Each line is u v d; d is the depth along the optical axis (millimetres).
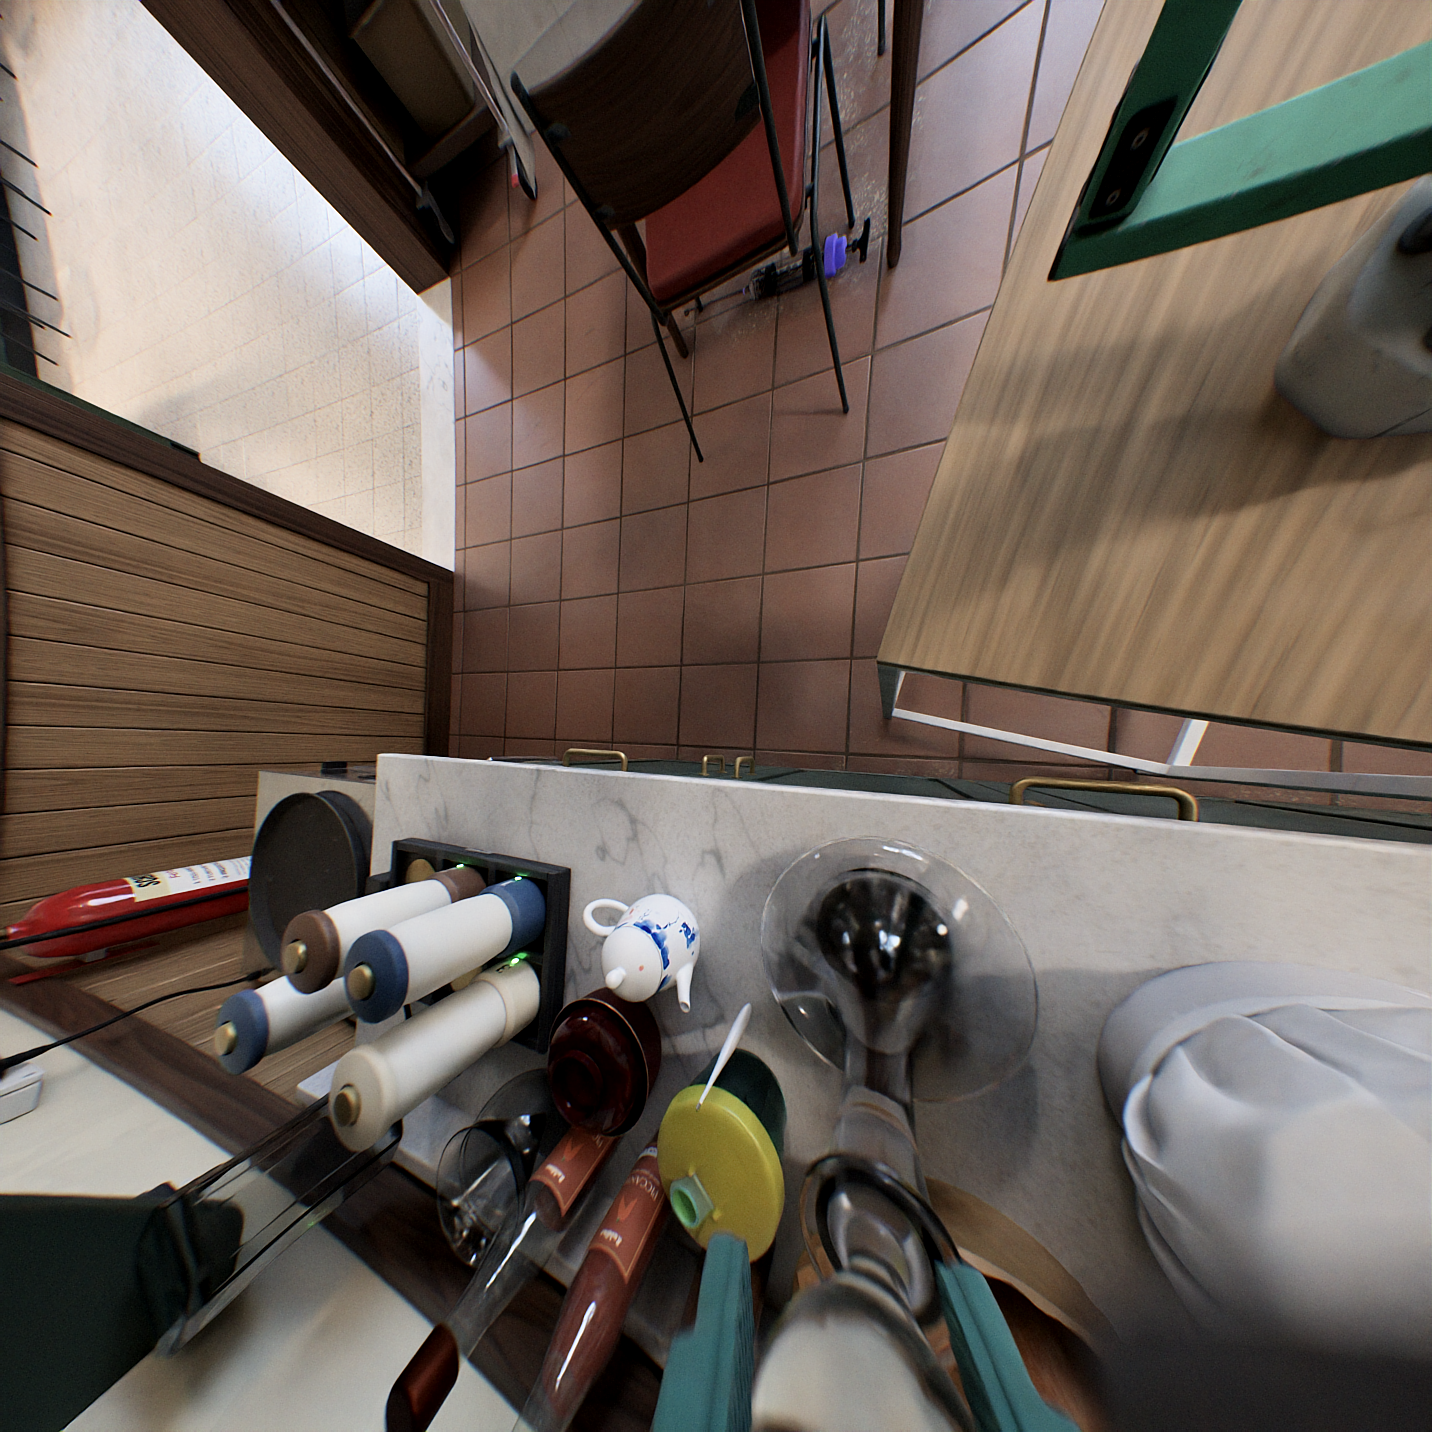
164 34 2837
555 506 1751
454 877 518
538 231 1785
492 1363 397
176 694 1309
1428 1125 183
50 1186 575
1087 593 389
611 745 1623
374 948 366
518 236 1830
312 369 2444
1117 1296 316
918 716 1066
